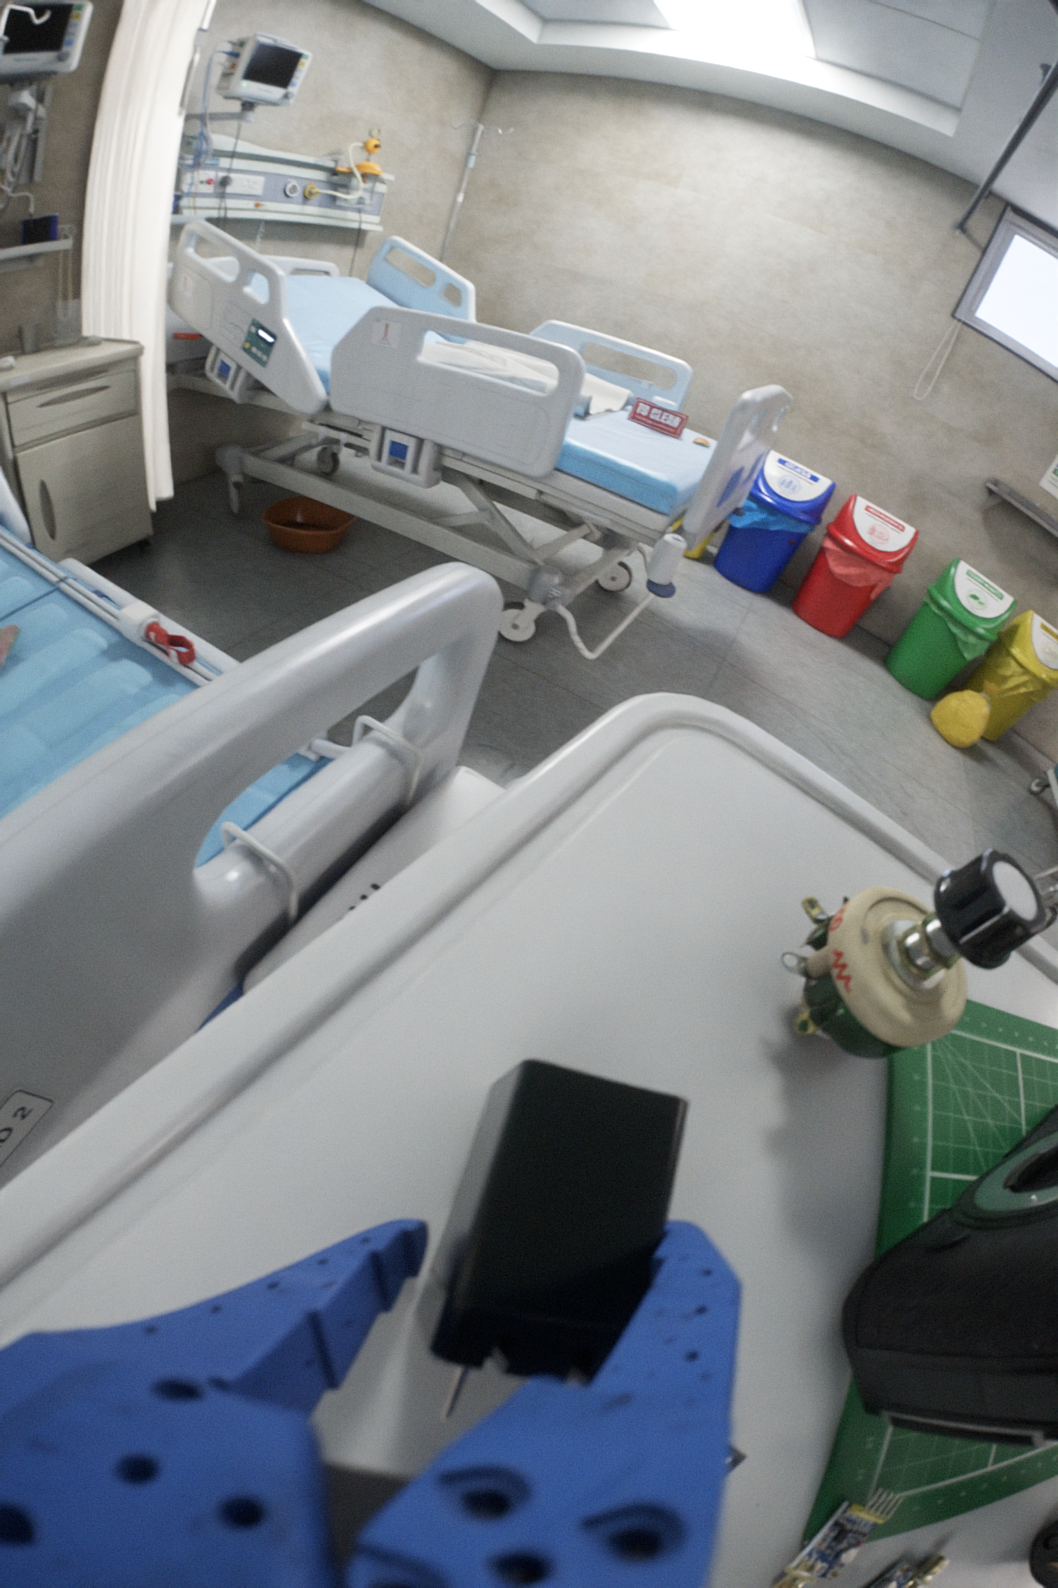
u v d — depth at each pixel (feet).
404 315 3.423
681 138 4.837
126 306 3.566
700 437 5.472
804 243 5.429
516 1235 0.226
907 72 2.137
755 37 2.571
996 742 8.002
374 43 3.074
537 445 3.782
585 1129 0.271
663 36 3.004
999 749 7.870
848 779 5.944
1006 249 4.157
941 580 7.070
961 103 2.217
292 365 4.062
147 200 2.690
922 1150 0.392
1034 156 2.172
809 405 7.163
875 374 6.351
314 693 0.845
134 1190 0.262
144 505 4.995
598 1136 0.270
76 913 0.565
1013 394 5.435
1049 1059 0.486
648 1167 0.263
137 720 1.683
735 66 3.110
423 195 6.185
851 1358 0.251
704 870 0.562
